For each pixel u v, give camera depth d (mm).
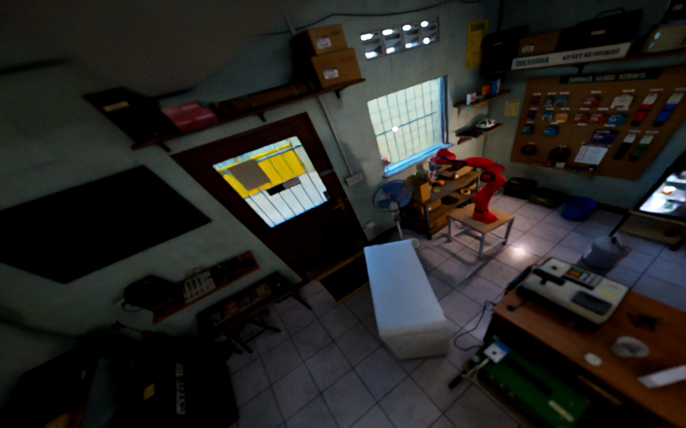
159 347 1917
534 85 2327
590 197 2666
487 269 2331
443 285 2287
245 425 1685
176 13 164
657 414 825
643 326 1032
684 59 1617
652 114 1882
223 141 1490
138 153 1296
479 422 1441
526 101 2472
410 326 1270
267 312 2434
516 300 1245
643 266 2024
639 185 2266
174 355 1999
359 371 1817
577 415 967
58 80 1025
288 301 2528
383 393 1668
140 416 1403
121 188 1322
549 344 1051
